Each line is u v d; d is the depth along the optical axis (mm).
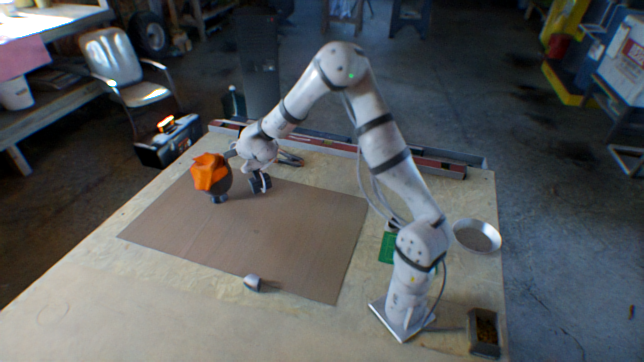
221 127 1636
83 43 3048
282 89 4323
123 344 850
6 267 2194
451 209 1255
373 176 778
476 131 3567
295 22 6747
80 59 3479
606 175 3005
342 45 683
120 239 1129
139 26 4434
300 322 899
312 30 6335
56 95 3087
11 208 2613
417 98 4160
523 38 6077
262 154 903
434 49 5571
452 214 1235
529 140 3440
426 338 881
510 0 7824
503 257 2295
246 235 1145
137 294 958
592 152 3283
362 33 6219
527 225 2526
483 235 1140
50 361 817
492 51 5522
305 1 8192
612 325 1929
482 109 3952
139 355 830
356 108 767
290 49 5504
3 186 2813
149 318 903
